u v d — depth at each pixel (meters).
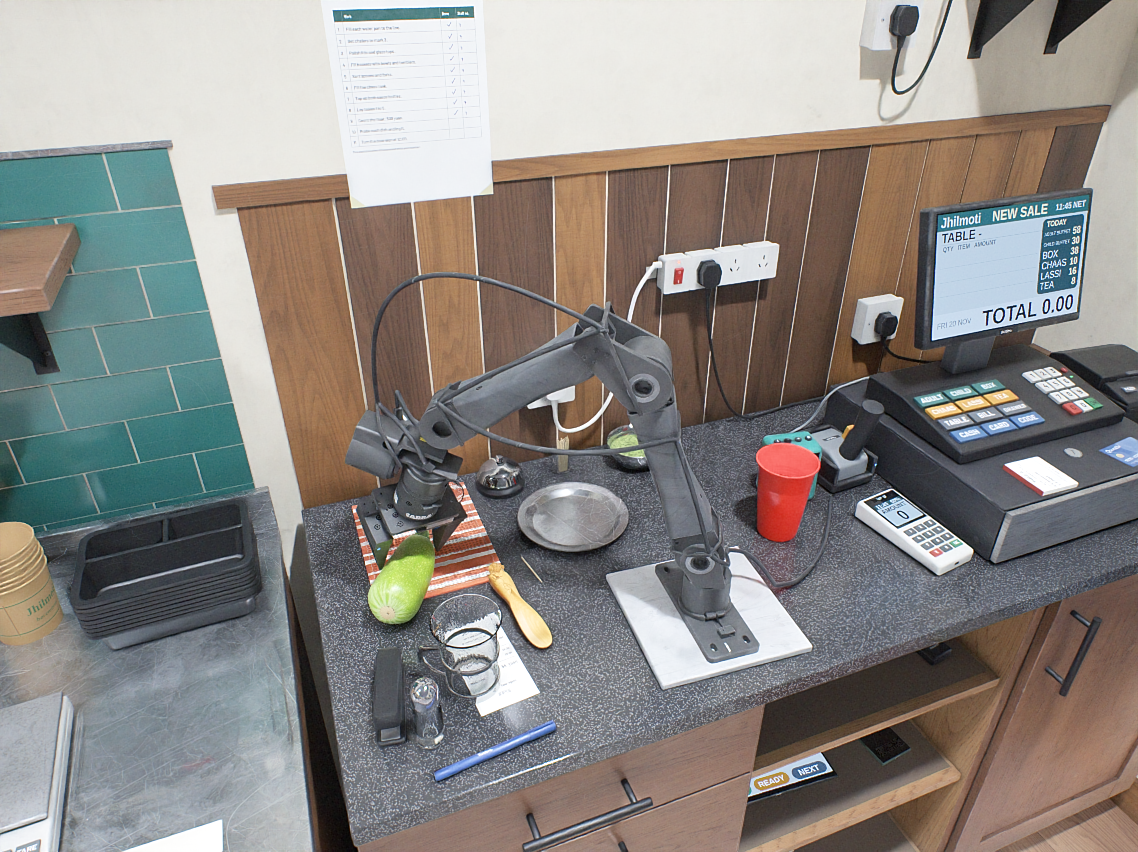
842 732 1.243
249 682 1.030
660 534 1.255
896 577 1.169
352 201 1.123
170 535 1.138
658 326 1.419
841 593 1.140
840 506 1.317
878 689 1.315
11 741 0.907
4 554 1.097
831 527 1.269
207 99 0.999
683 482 0.963
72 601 1.014
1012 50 1.413
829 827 1.381
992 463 1.248
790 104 1.303
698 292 1.415
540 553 1.216
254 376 1.195
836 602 1.125
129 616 1.040
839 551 1.219
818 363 1.608
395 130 1.098
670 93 1.219
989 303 1.295
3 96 0.923
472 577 1.166
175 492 1.237
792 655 1.037
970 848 1.586
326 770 1.350
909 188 1.475
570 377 0.900
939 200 1.516
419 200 1.157
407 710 0.967
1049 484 1.185
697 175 1.301
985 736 1.399
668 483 0.964
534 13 1.091
